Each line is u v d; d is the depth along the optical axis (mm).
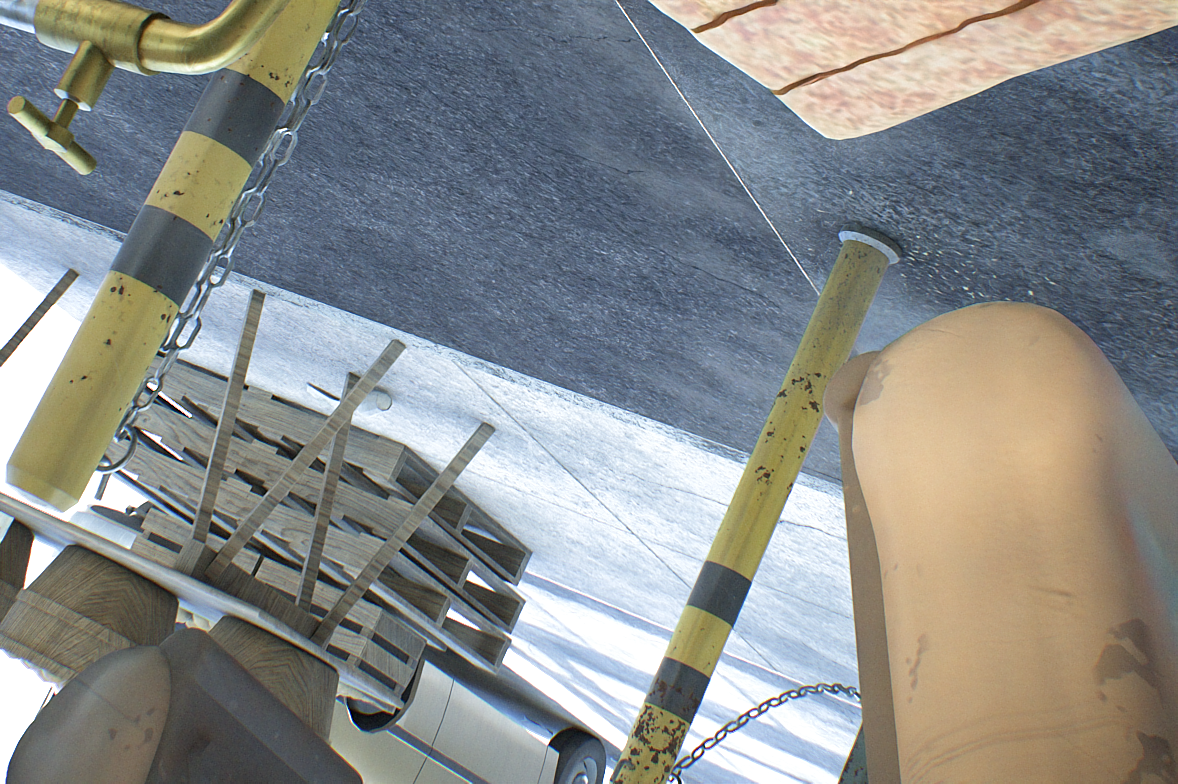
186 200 2209
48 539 6620
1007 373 101
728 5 302
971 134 3053
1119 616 92
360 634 7460
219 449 5970
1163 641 93
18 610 6109
